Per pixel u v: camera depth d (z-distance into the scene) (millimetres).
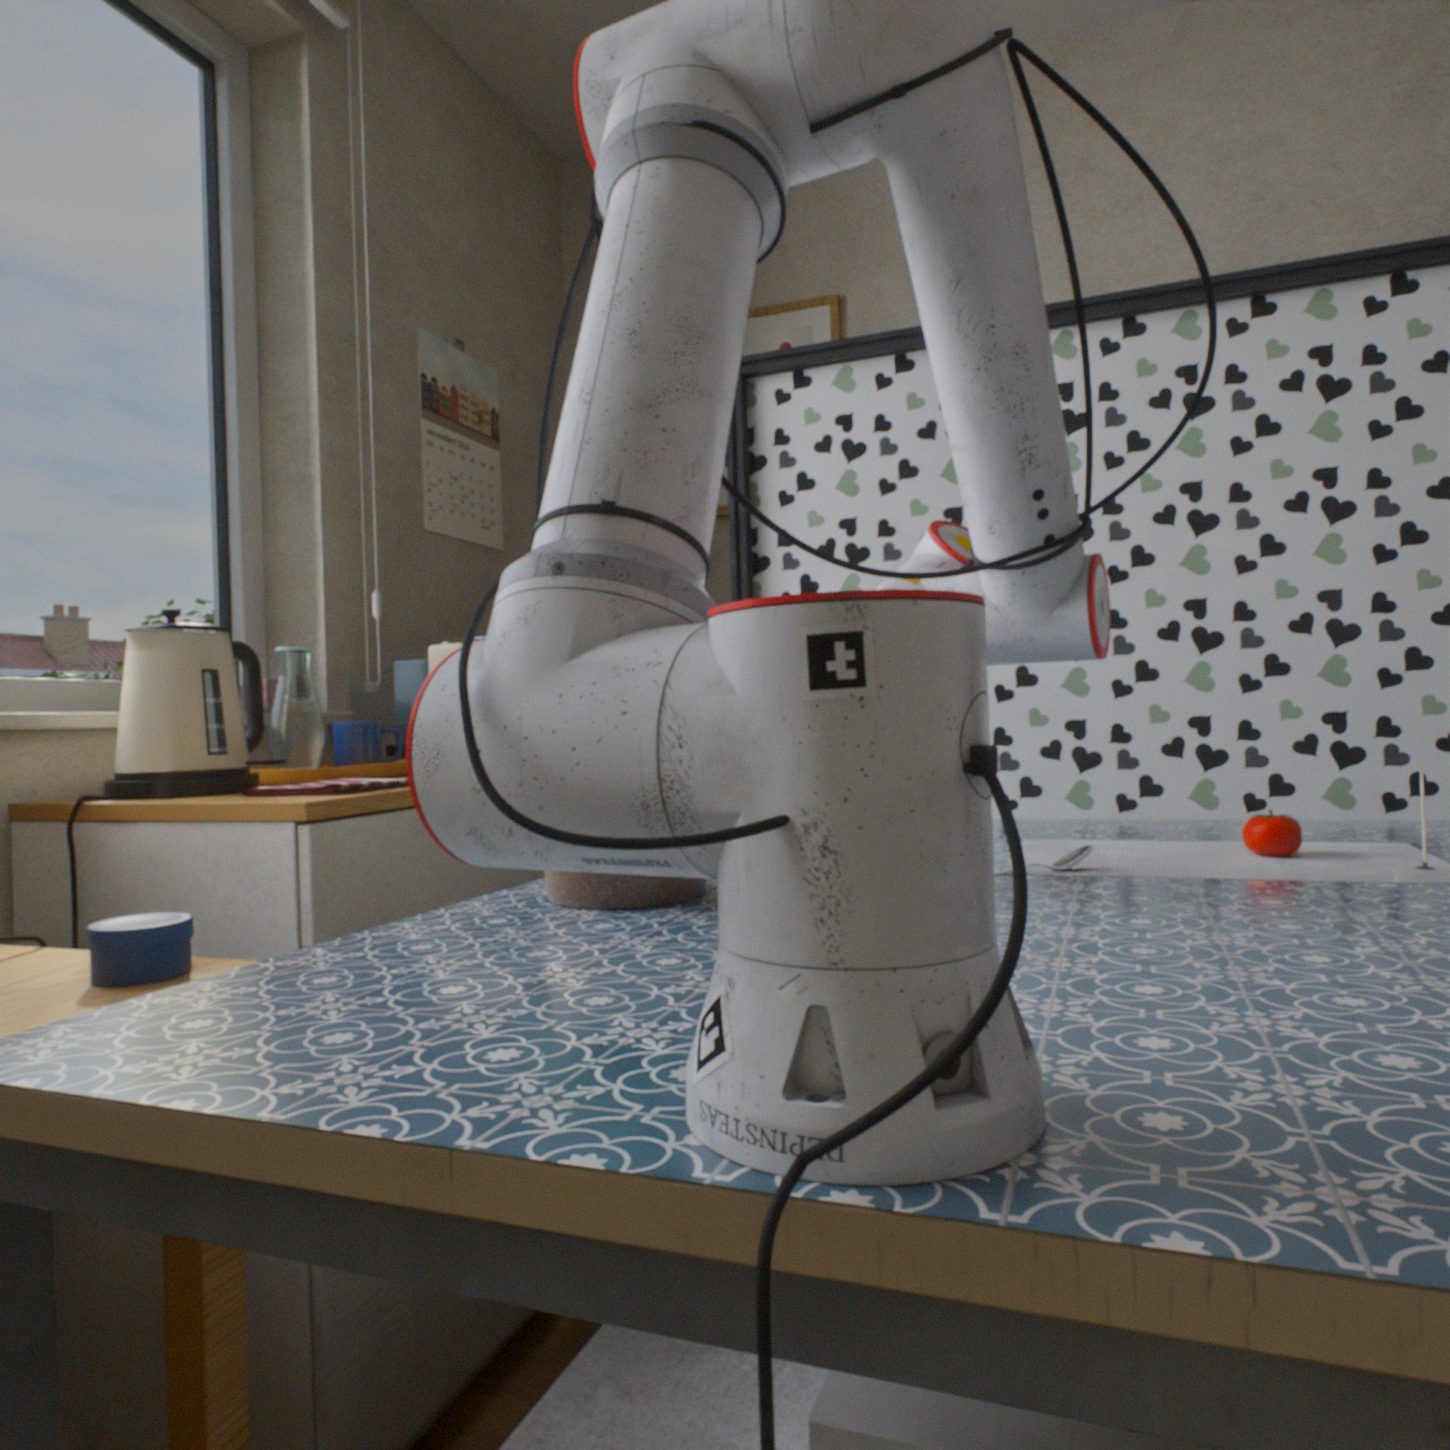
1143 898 887
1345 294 1418
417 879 1290
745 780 396
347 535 1897
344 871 1165
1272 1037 506
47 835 1247
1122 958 677
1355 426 1414
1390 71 2088
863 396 1664
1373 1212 330
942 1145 363
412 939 817
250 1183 457
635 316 532
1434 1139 383
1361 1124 399
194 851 1167
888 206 2437
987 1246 331
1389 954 664
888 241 2437
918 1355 350
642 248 548
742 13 560
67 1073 513
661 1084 469
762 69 562
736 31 563
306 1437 1117
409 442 2083
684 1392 1072
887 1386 867
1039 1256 325
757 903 395
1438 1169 359
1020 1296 328
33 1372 544
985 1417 825
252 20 1811
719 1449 986
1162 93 2233
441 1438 1349
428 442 2135
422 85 2167
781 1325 367
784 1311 367
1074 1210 338
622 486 499
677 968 690
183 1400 828
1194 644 1489
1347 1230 319
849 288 2470
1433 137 2063
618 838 396
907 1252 341
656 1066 494
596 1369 1115
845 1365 359
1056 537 710
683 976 668
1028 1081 392
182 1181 472
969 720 395
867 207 2454
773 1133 372
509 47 2281
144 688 1277
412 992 650
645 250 547
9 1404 532
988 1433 807
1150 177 579
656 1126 420
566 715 439
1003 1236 329
